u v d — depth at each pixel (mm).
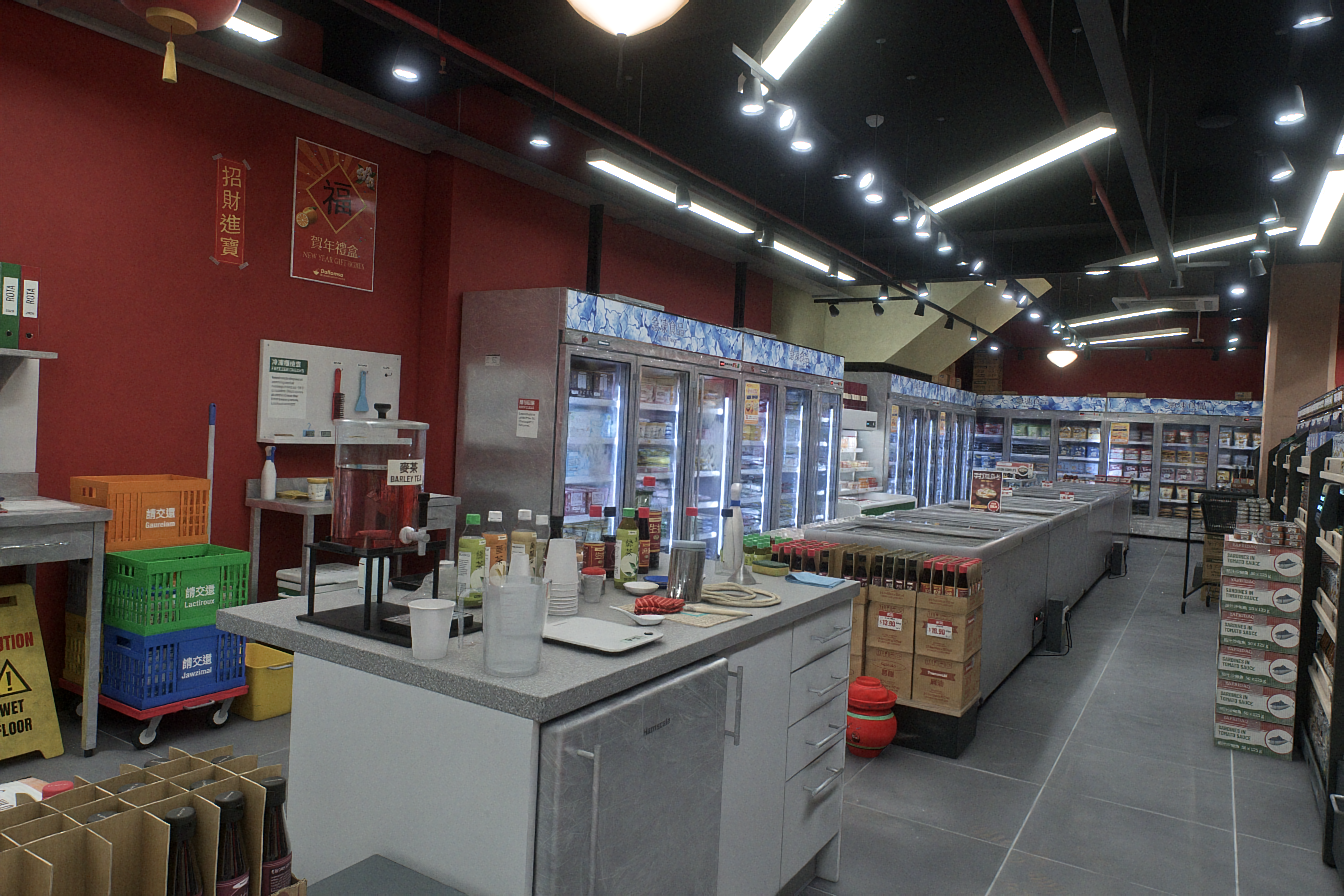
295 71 3820
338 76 4409
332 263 4583
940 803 3126
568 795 1373
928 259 9008
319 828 1620
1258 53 4259
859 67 4652
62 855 949
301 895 1136
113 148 3669
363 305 4770
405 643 1586
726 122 5596
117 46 3662
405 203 4978
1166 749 3801
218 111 4038
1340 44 3468
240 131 4132
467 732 1425
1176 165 6007
